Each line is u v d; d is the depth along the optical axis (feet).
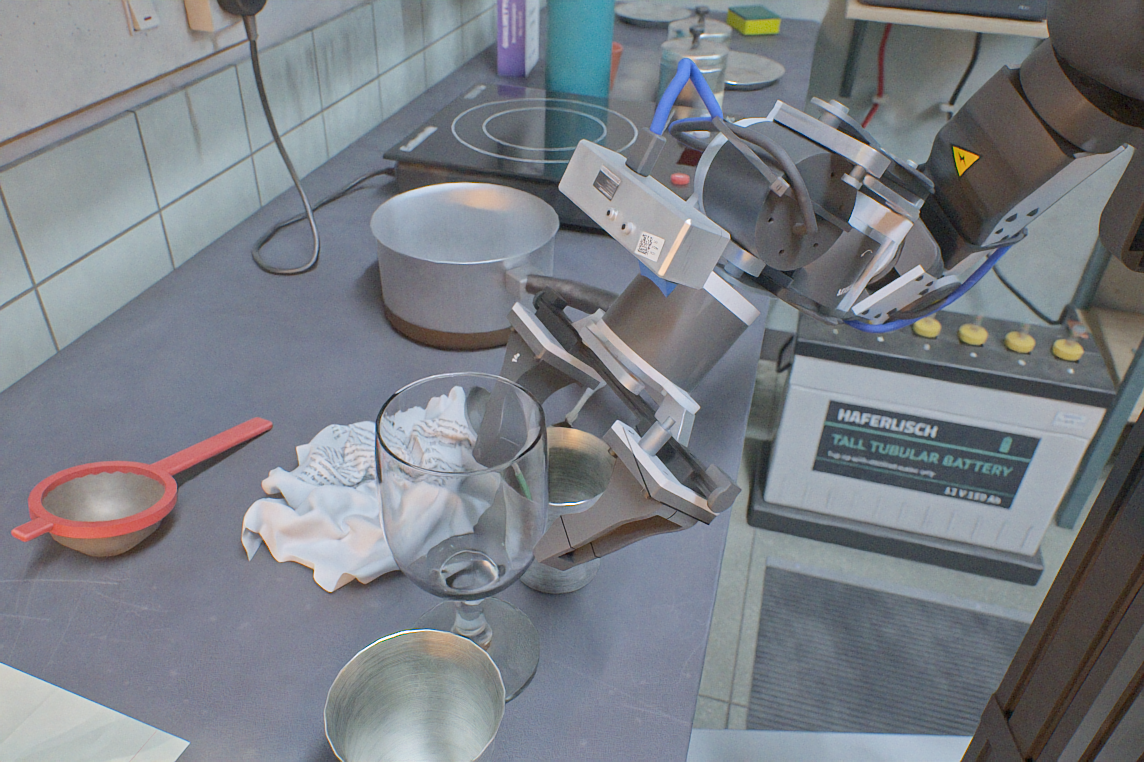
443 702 1.314
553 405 2.219
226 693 1.505
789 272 1.466
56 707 1.468
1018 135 1.515
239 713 1.475
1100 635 1.389
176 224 2.683
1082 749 1.462
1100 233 1.257
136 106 2.465
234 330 2.444
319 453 1.867
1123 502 1.365
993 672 4.934
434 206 2.621
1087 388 4.713
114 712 1.465
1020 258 6.424
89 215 2.339
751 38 5.377
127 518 1.644
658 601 1.710
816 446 5.391
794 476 5.562
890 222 1.470
